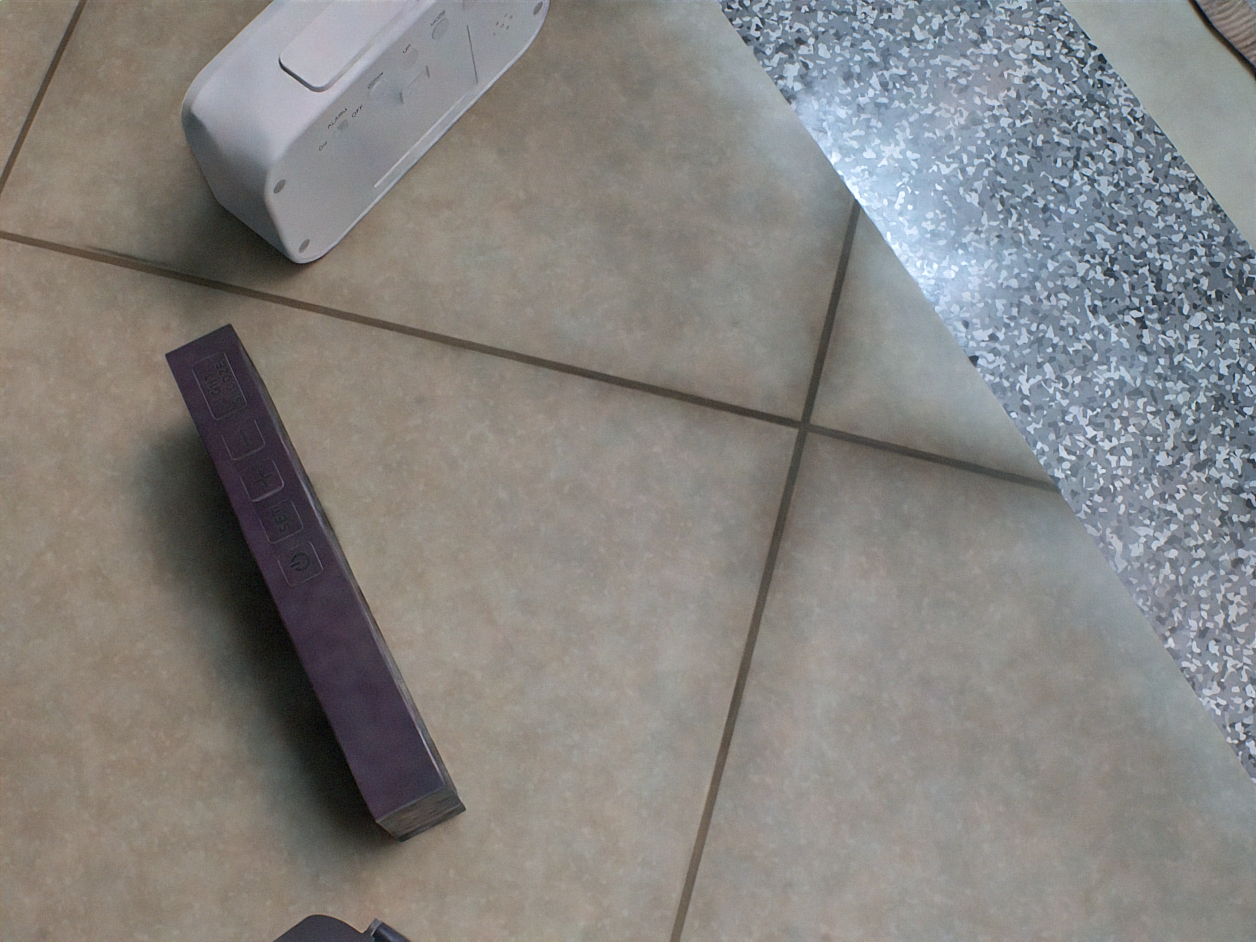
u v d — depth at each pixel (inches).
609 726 20.91
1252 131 23.46
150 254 23.17
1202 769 20.54
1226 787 20.46
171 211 23.39
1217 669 20.95
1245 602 21.22
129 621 21.47
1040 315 22.58
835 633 21.23
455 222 23.22
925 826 20.41
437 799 19.02
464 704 21.04
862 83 23.81
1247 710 20.77
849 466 21.94
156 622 21.46
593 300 22.79
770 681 21.05
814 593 21.40
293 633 19.23
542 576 21.55
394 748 18.78
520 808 20.60
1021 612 21.26
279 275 23.02
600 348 22.56
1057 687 20.93
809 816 20.49
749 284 22.81
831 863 20.30
